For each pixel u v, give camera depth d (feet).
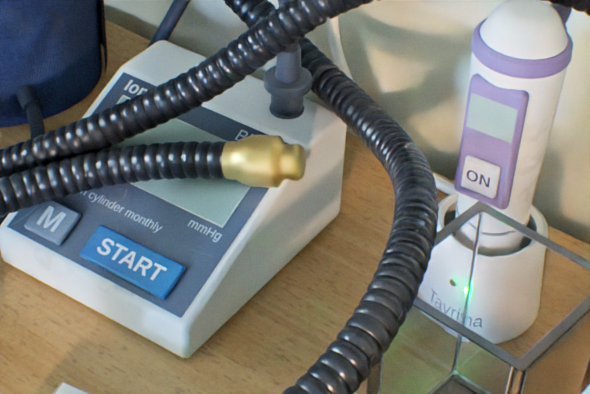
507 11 1.679
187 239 1.906
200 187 1.946
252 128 1.982
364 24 2.300
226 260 1.876
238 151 1.875
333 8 1.807
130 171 1.924
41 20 2.216
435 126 2.317
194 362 1.890
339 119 2.008
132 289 1.882
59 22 2.246
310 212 2.043
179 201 1.941
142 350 1.905
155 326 1.873
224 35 2.544
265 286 2.024
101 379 1.857
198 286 1.862
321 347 1.924
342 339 1.442
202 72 1.894
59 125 2.339
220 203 1.924
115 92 2.073
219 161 1.886
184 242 1.904
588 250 2.122
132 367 1.878
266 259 1.970
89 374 1.864
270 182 1.873
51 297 1.986
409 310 1.497
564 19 1.778
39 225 1.959
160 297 1.856
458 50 2.196
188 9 2.572
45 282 1.987
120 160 1.926
